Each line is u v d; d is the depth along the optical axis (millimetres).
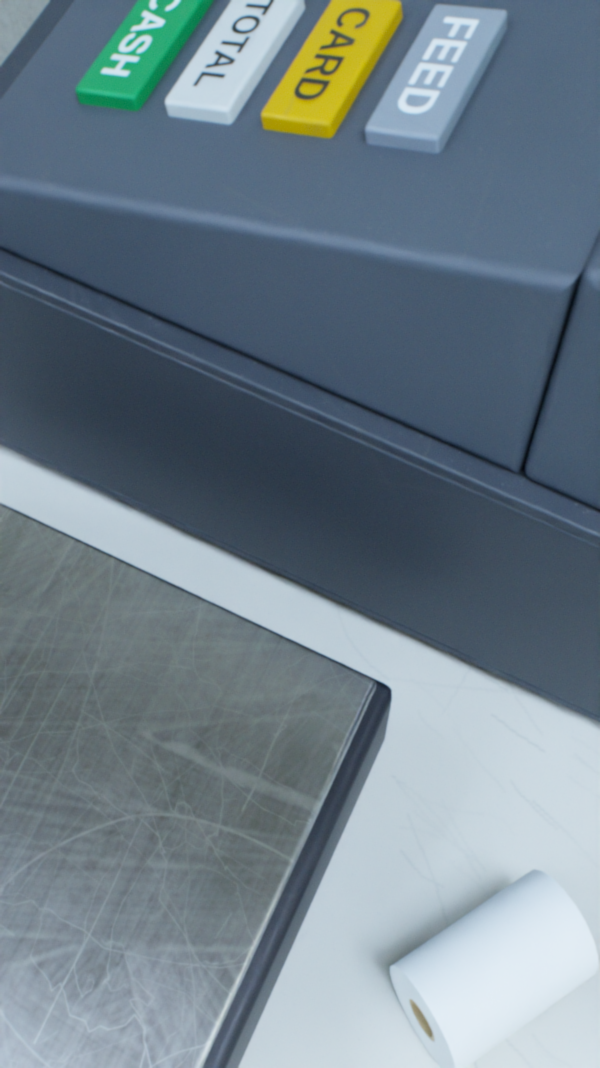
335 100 275
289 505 352
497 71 274
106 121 297
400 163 266
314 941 356
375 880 363
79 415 364
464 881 364
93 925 304
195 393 325
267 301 287
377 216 260
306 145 276
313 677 332
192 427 340
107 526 406
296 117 276
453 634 372
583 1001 352
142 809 316
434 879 364
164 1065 292
